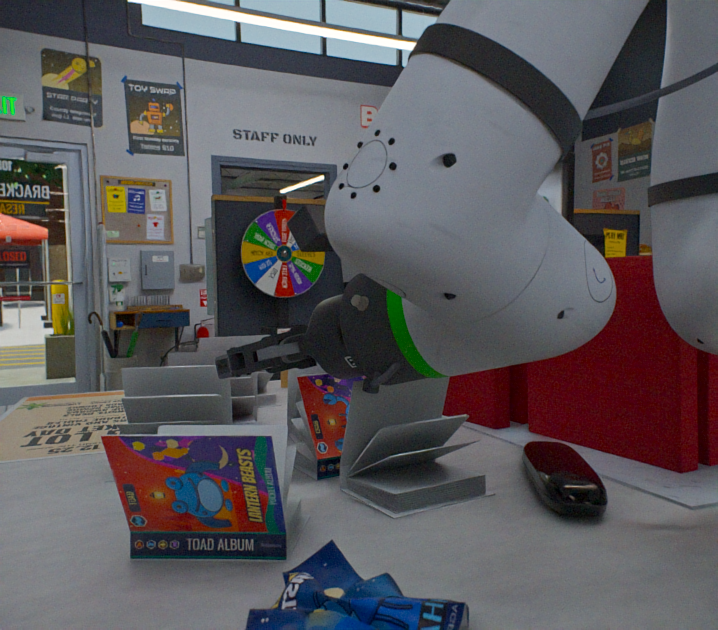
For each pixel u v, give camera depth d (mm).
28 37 5507
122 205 5819
